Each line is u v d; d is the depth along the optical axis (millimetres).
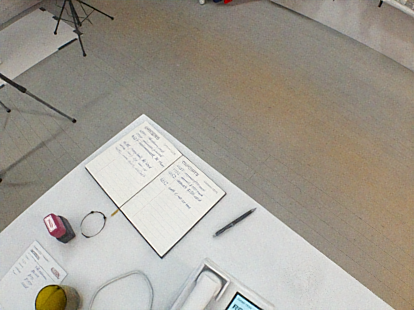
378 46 2170
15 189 1482
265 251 601
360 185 1498
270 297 548
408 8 1639
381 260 1265
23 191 1476
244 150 1629
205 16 2446
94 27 2381
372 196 1459
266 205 1437
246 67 2043
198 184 681
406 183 1500
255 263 587
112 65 2066
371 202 1439
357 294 544
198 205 651
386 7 1886
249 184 1505
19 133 1709
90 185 690
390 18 1925
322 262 585
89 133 1702
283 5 2571
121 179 684
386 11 1909
